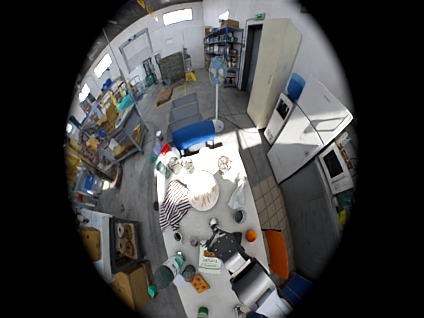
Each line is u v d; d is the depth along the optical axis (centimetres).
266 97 115.2
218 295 17.4
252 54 152.5
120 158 126.2
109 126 66.4
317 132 33.9
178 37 240.7
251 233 34.6
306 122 46.5
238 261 8.9
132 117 116.3
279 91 102.3
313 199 39.1
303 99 42.5
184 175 57.8
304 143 54.4
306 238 34.7
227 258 9.6
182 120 103.5
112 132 77.5
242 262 9.1
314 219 31.5
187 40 273.9
